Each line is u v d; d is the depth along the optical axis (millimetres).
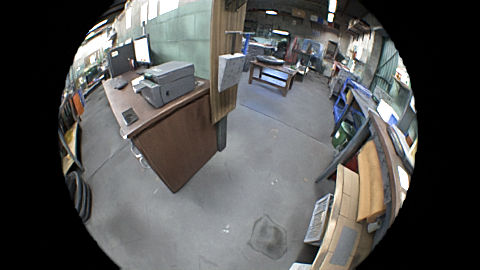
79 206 340
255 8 4435
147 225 693
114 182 865
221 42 614
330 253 373
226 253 655
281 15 4312
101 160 984
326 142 1574
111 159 1038
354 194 642
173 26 725
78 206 323
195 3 530
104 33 2059
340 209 577
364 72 1783
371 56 1429
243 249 686
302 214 890
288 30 4643
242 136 1523
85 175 752
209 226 797
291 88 2830
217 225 811
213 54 617
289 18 4224
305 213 895
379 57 1278
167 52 932
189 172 996
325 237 467
